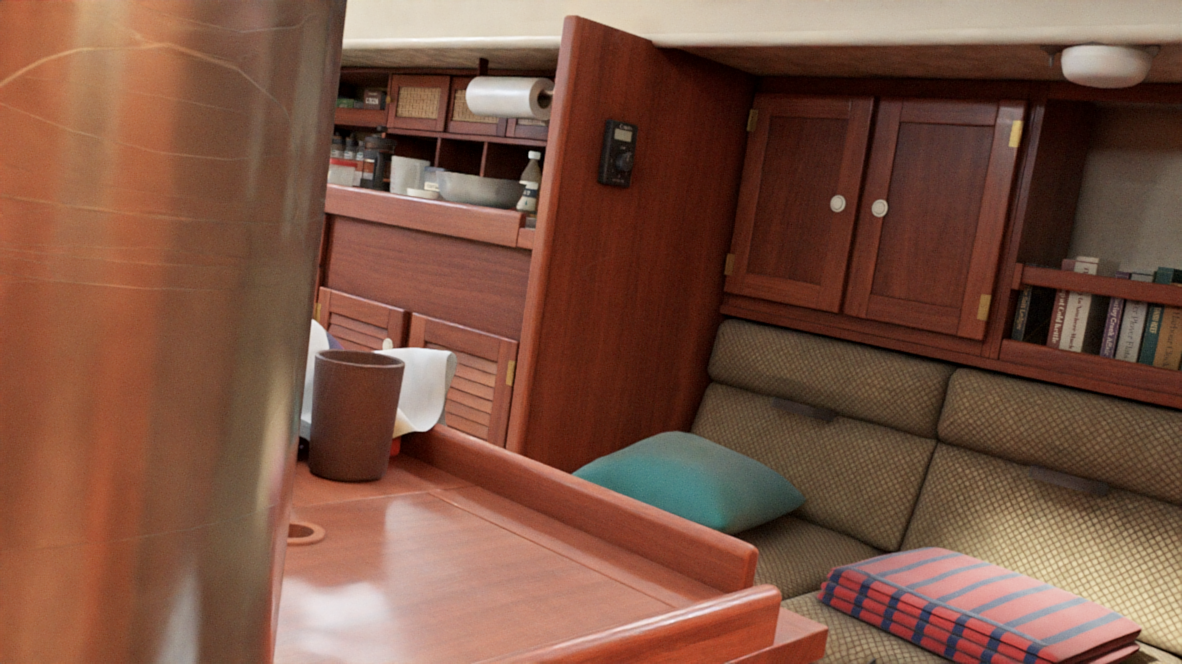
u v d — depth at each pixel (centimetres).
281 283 13.3
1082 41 146.0
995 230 186.3
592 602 56.4
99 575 11.7
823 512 199.7
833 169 209.3
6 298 10.8
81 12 10.6
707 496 174.7
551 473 71.1
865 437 201.0
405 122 301.7
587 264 197.2
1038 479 172.4
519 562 61.0
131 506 11.8
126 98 11.0
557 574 59.9
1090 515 171.5
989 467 185.1
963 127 191.1
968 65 179.2
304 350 14.5
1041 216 189.9
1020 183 185.1
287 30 12.5
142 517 12.0
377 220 223.1
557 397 197.9
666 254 213.0
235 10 11.7
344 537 61.0
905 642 148.5
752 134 222.1
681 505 175.8
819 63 198.0
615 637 44.9
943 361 198.6
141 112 11.2
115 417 11.5
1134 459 167.1
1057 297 185.2
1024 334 187.9
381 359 76.1
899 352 204.3
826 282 209.4
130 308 11.4
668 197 210.2
